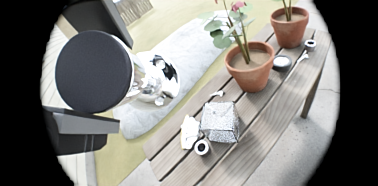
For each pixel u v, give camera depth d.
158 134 0.448
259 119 0.334
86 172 1.081
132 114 1.285
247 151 0.297
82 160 1.164
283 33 0.398
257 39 0.550
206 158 0.329
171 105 1.314
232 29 0.247
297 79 0.353
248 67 0.347
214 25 0.258
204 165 0.319
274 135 0.292
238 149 0.309
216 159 0.316
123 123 1.310
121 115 1.372
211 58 1.531
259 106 0.357
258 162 0.272
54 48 2.352
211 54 1.536
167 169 0.352
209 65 1.516
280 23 0.375
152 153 0.408
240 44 0.306
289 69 0.359
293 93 0.334
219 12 1.966
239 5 0.272
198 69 1.449
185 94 1.372
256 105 0.362
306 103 0.651
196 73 1.433
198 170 0.317
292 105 0.315
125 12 6.904
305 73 0.352
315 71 0.339
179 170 0.337
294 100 0.321
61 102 1.527
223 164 0.302
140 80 0.059
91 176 1.096
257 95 0.381
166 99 0.152
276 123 0.307
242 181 0.261
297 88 0.337
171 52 1.569
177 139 0.403
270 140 0.290
